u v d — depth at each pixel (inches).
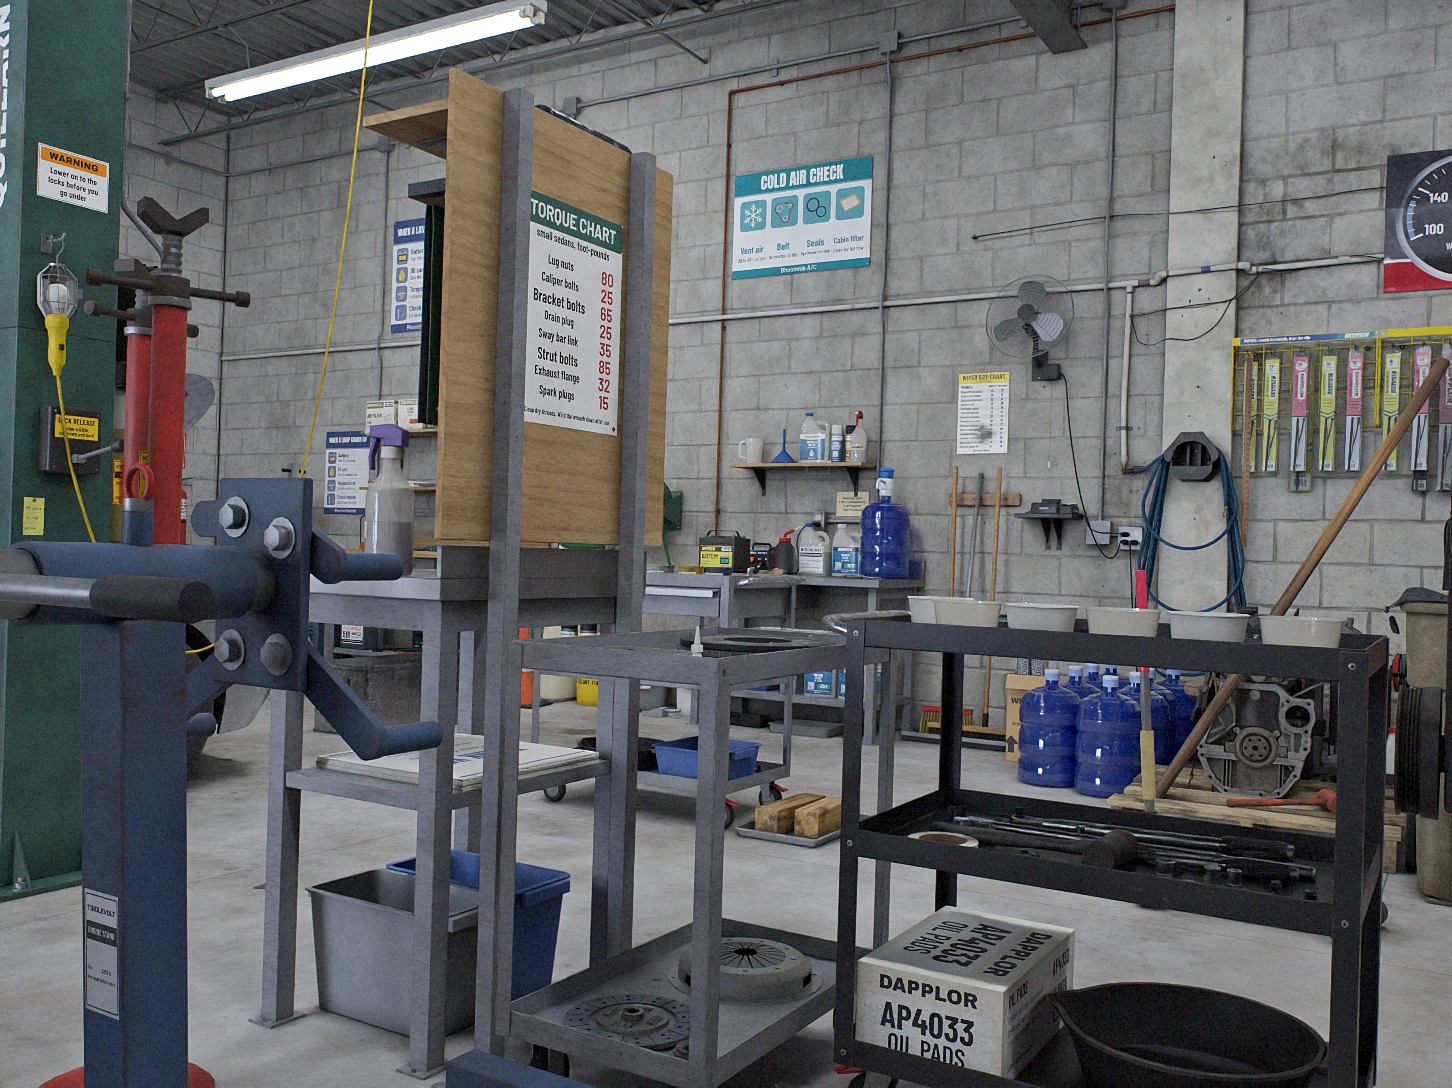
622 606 103.23
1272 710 178.13
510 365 89.39
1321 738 210.00
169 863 44.64
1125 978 113.81
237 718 190.86
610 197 101.46
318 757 99.65
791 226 285.66
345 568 47.59
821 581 253.27
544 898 102.50
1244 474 231.23
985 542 260.54
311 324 369.56
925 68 269.59
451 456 86.56
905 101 271.84
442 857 89.39
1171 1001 84.91
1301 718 185.97
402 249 350.20
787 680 181.75
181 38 290.71
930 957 82.26
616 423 102.85
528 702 291.13
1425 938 129.12
